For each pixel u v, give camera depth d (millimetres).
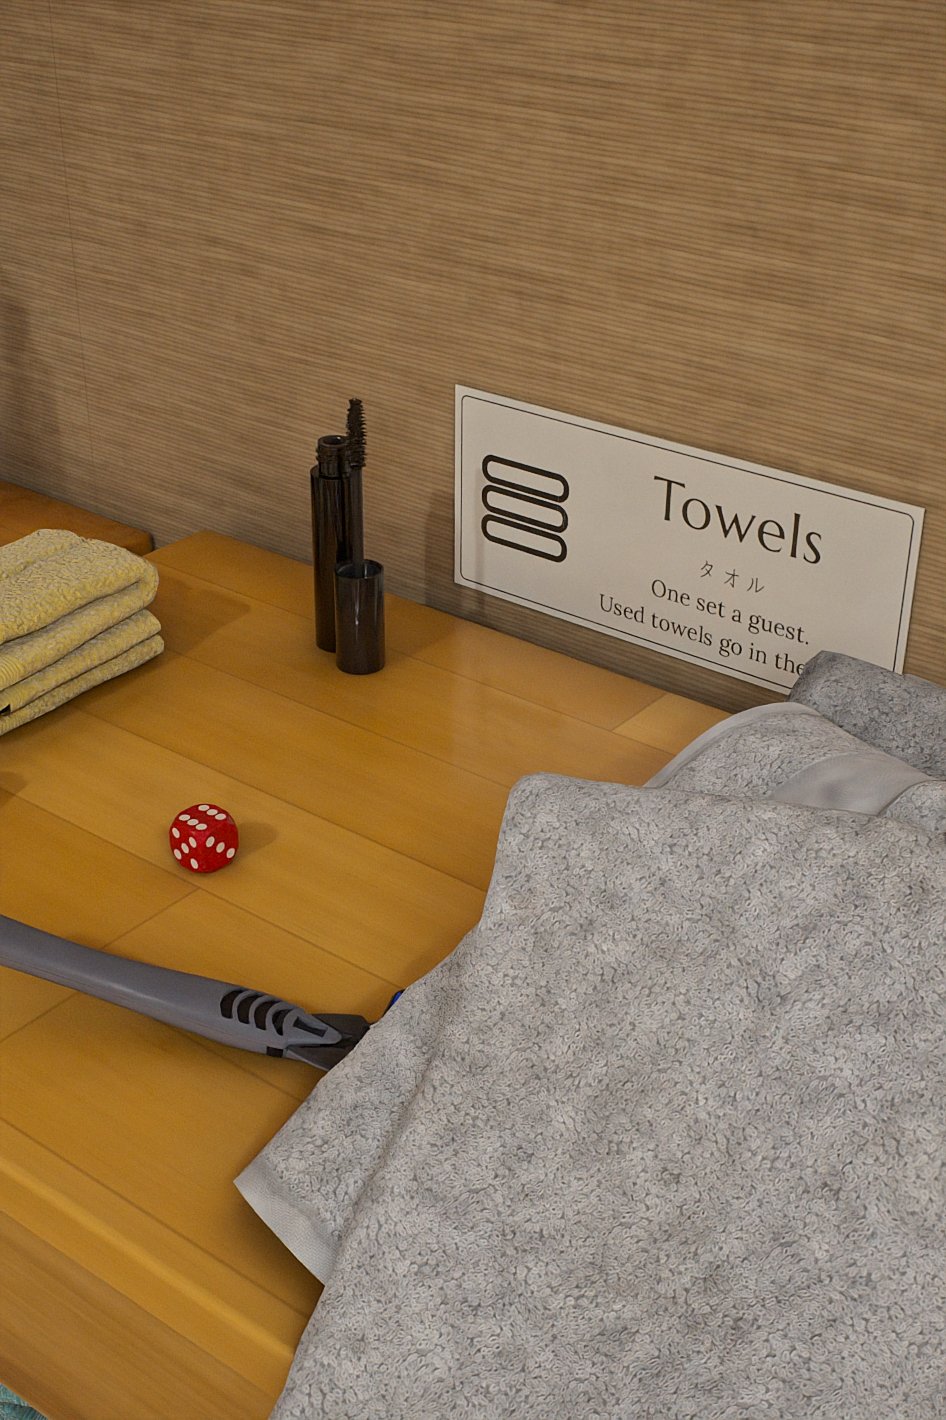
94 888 589
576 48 640
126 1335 494
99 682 703
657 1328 395
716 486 672
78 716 687
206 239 789
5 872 597
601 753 664
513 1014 457
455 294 715
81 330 863
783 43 592
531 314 696
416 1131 441
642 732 678
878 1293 386
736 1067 423
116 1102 501
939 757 526
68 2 786
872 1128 401
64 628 684
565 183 664
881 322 608
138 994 516
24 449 925
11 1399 743
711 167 625
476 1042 454
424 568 782
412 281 726
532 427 715
